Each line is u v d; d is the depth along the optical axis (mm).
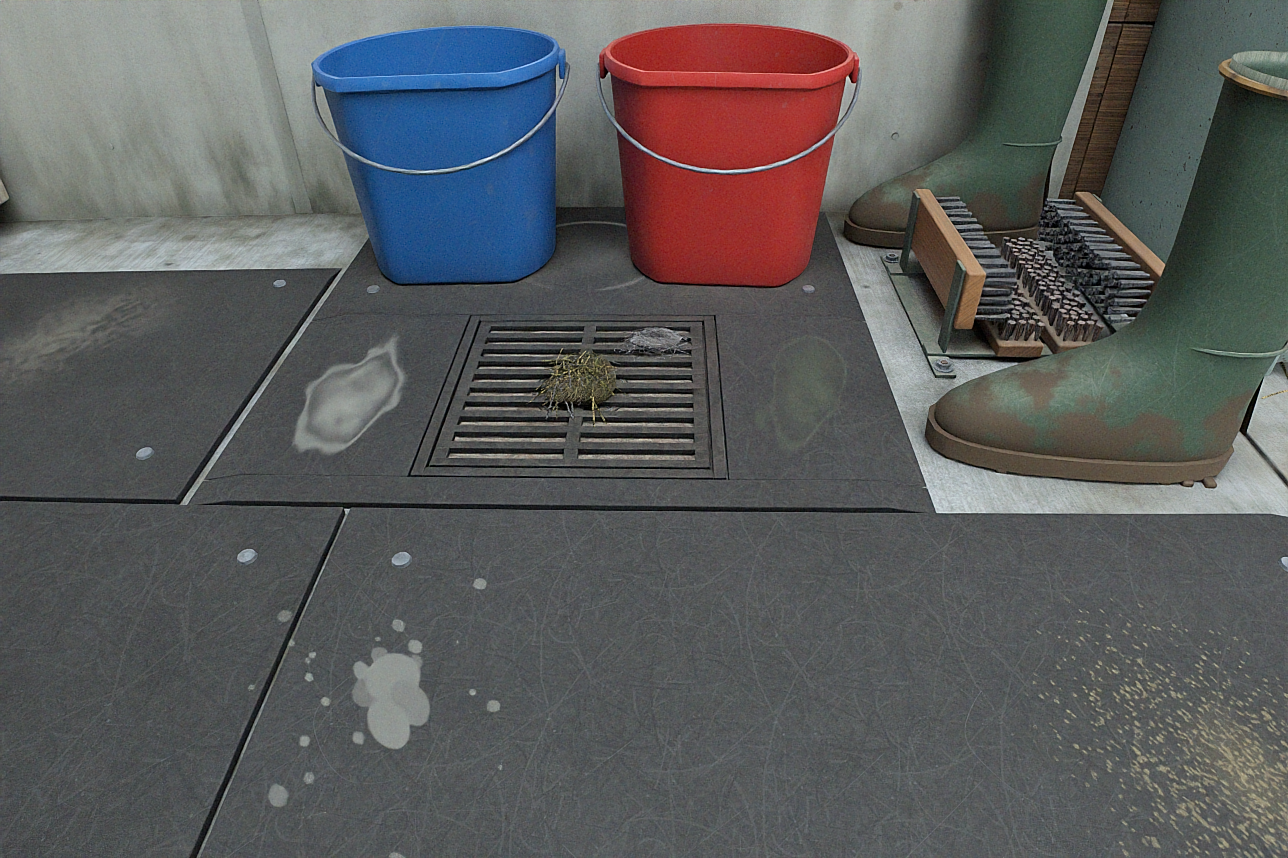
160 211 1289
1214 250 620
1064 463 745
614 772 526
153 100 1178
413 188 972
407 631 619
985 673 581
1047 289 967
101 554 684
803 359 912
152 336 975
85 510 729
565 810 506
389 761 533
